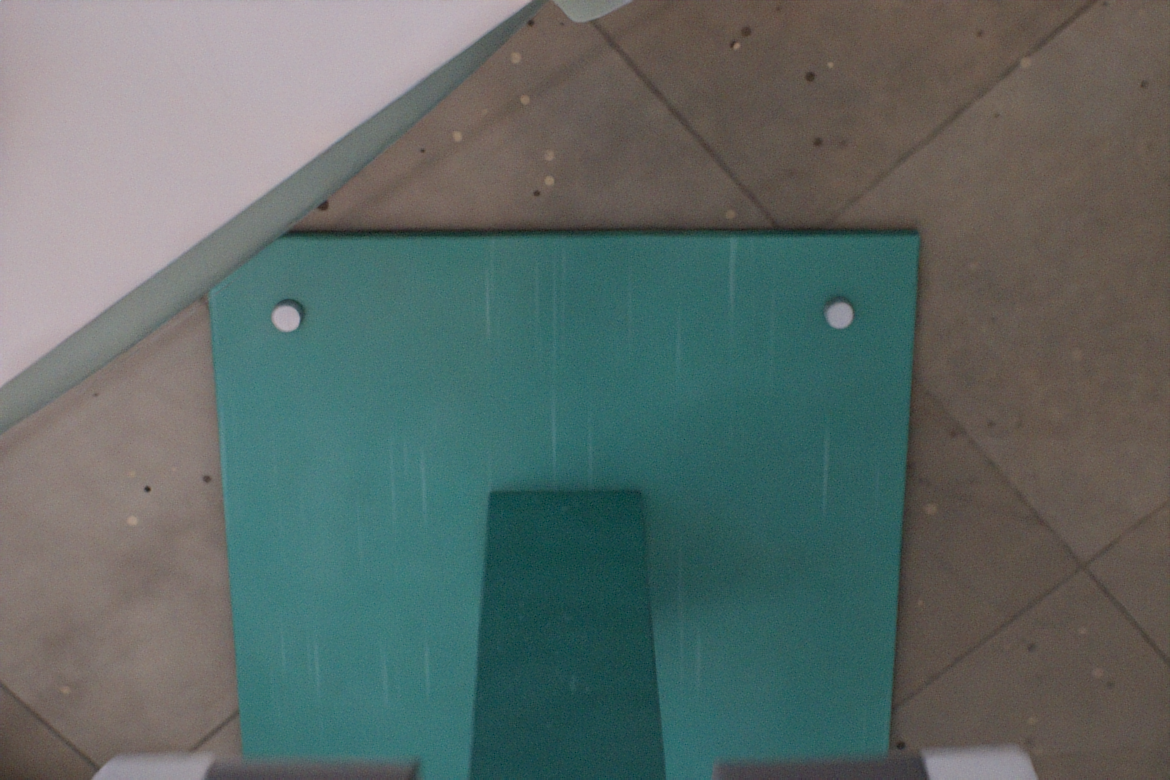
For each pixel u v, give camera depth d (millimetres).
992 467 1371
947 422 1358
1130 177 1297
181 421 1349
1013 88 1274
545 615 1195
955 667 1427
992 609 1411
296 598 1383
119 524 1376
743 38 1260
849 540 1373
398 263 1296
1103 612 1413
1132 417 1359
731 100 1275
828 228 1307
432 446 1343
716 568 1380
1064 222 1308
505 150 1284
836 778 93
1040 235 1311
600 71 1266
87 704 1427
